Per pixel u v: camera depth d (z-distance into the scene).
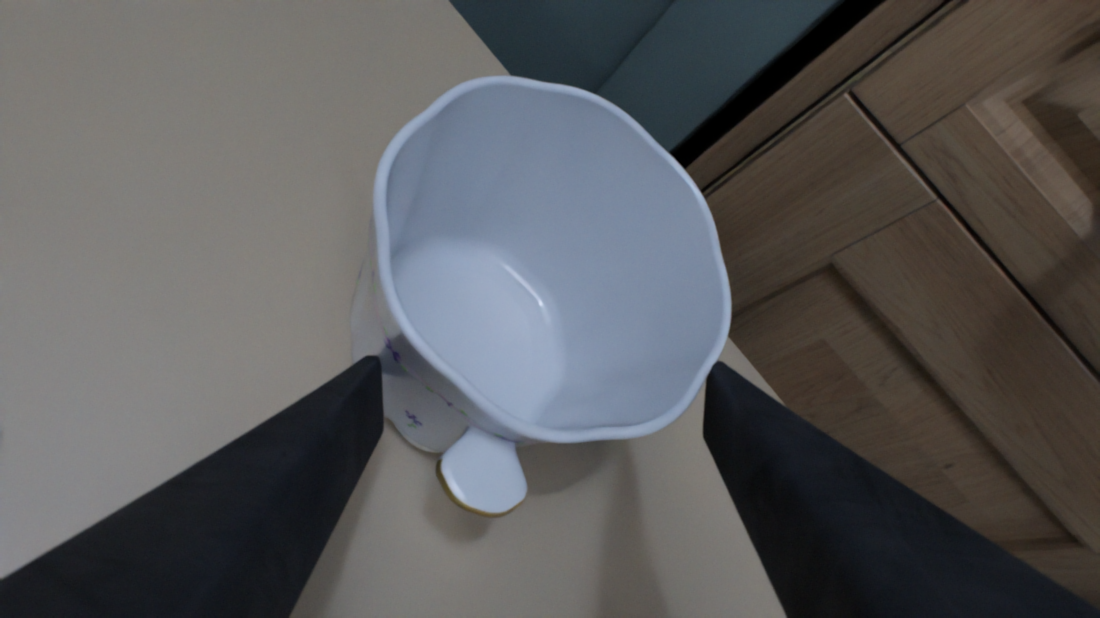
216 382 0.187
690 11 0.397
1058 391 0.386
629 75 0.446
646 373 0.177
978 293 0.381
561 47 0.474
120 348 0.180
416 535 0.196
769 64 0.412
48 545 0.160
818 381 0.487
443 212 0.203
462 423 0.155
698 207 0.179
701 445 0.247
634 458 0.234
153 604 0.077
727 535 0.239
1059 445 0.405
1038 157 0.329
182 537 0.089
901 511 0.098
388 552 0.191
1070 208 0.331
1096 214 0.331
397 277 0.208
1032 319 0.371
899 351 0.442
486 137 0.179
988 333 0.391
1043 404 0.396
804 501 0.104
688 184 0.179
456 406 0.146
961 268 0.378
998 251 0.361
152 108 0.205
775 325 0.487
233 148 0.211
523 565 0.206
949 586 0.082
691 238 0.181
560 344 0.221
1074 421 0.391
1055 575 0.461
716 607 0.228
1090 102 0.303
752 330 0.504
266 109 0.220
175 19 0.217
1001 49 0.309
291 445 0.116
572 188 0.196
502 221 0.213
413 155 0.158
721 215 0.453
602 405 0.181
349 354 0.205
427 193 0.186
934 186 0.367
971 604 0.079
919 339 0.419
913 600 0.080
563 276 0.218
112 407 0.175
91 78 0.200
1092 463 0.399
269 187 0.212
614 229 0.198
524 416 0.209
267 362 0.194
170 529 0.091
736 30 0.387
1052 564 0.457
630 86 0.450
